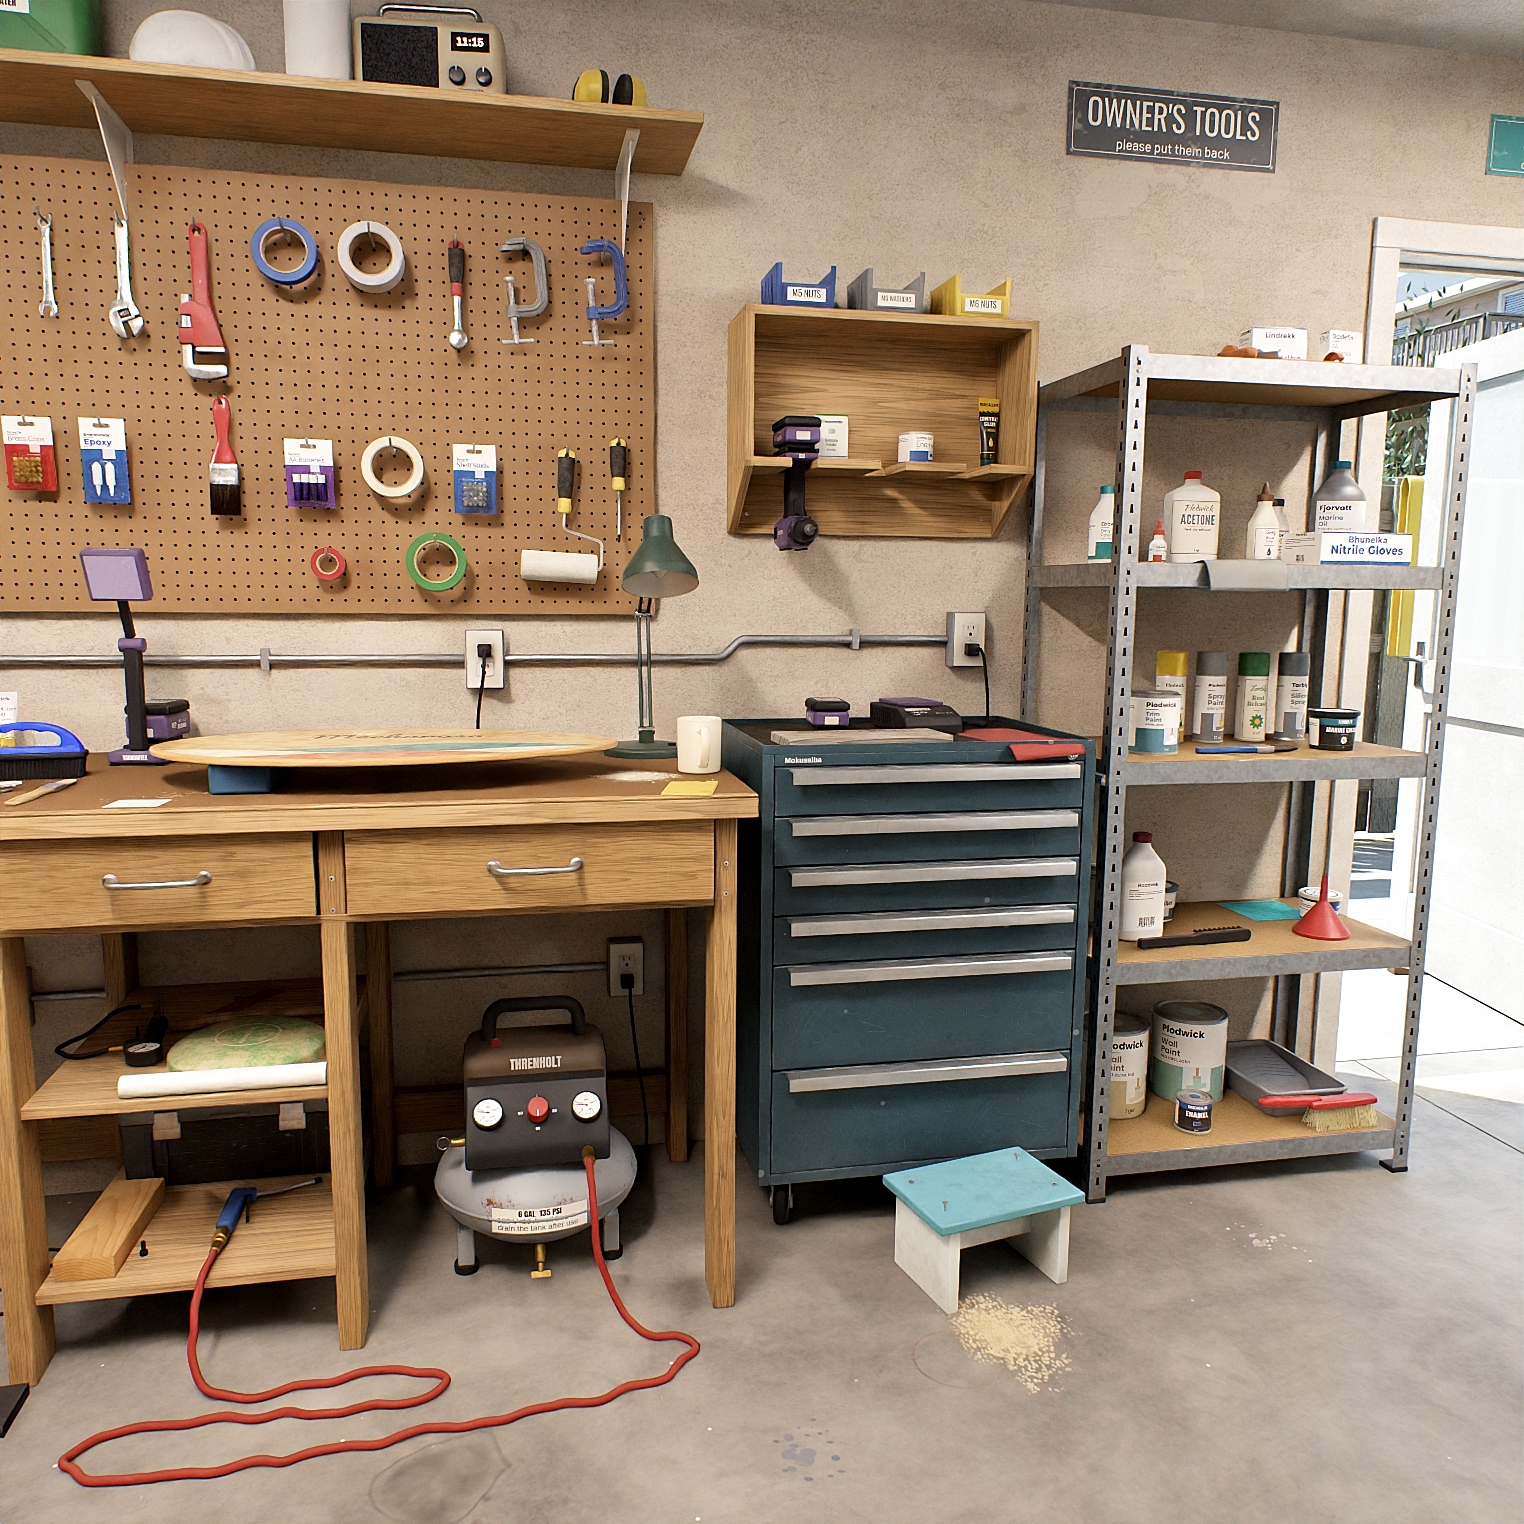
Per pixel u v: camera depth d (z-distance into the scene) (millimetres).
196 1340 1827
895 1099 2255
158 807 1740
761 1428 1760
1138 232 2609
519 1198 2074
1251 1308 2068
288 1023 2073
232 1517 1583
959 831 2207
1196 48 2579
